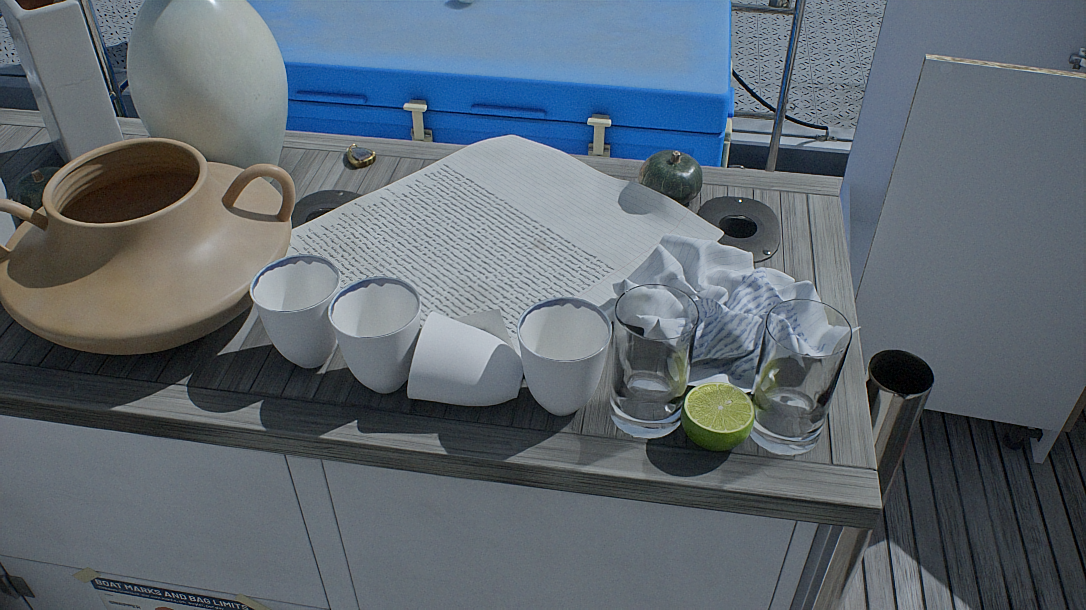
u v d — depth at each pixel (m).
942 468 1.812
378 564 0.959
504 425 0.821
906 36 1.919
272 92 1.005
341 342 0.790
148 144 0.906
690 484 0.771
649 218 1.041
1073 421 1.731
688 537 0.843
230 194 0.882
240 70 0.962
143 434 0.849
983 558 1.656
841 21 3.343
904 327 1.682
